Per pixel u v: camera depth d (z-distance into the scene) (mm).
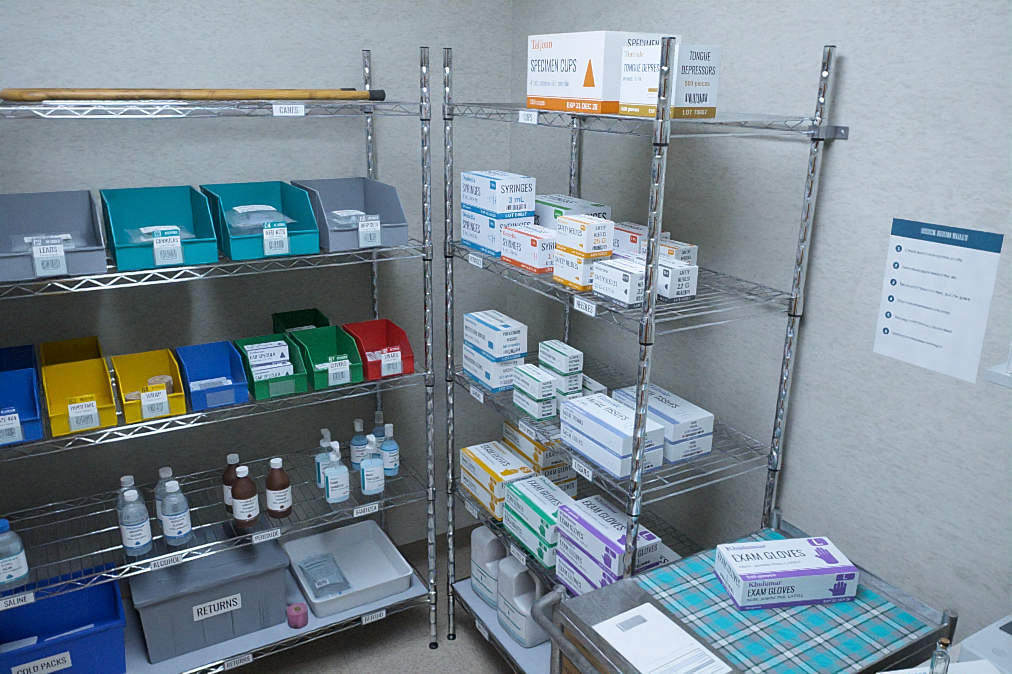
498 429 3116
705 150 1983
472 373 2281
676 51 1449
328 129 2458
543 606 1481
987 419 1465
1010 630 1295
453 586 2602
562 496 2154
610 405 1865
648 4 2085
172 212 2185
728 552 1594
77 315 2246
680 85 1470
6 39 1991
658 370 2264
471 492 2409
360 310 2680
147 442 2443
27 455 1848
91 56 2092
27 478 2298
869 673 1360
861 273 1649
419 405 2902
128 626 2384
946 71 1439
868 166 1601
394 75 2516
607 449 1748
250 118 2334
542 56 1792
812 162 1657
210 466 2565
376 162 2565
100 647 2134
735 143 1895
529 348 2877
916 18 1472
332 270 2591
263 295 2498
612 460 1734
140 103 1765
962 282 1468
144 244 1866
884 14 1525
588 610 1521
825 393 1772
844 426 1741
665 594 1572
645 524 2422
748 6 1803
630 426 1754
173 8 2156
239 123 2322
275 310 2531
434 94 2600
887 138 1556
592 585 1875
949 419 1528
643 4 2101
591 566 1867
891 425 1639
